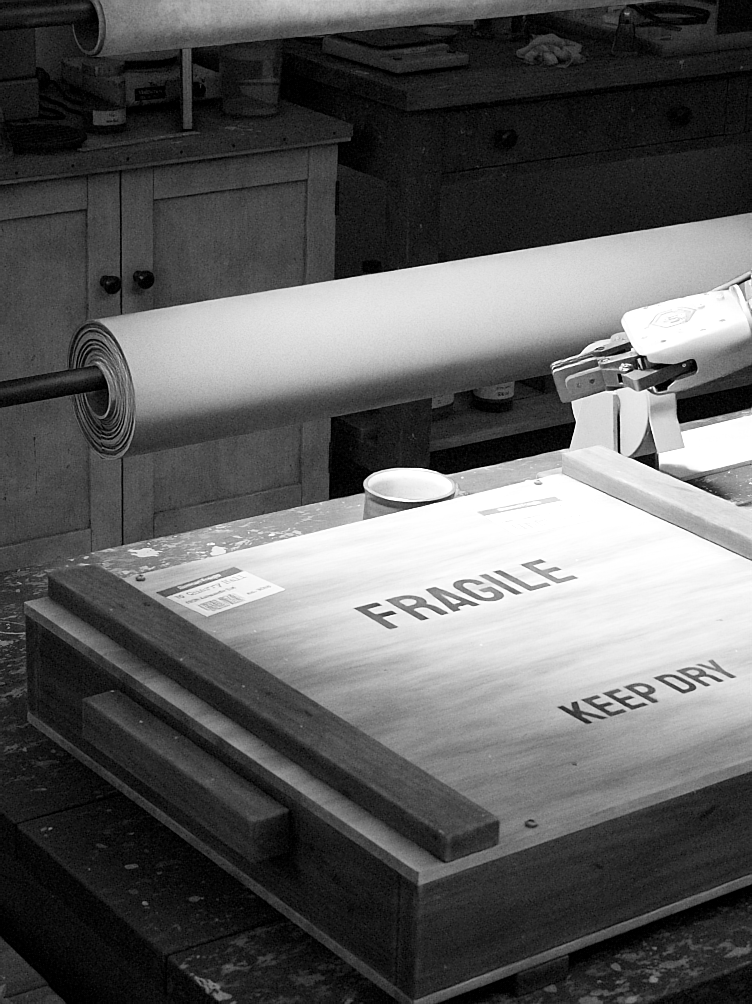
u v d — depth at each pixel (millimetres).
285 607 1936
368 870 1608
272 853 1673
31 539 4321
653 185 5619
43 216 4140
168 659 1807
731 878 1747
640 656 1872
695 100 4717
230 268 4382
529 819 1625
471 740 1734
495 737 1740
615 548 2069
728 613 1951
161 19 2379
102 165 4137
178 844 1831
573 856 1643
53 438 4283
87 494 4358
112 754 1795
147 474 4406
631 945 1720
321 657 1853
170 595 1950
